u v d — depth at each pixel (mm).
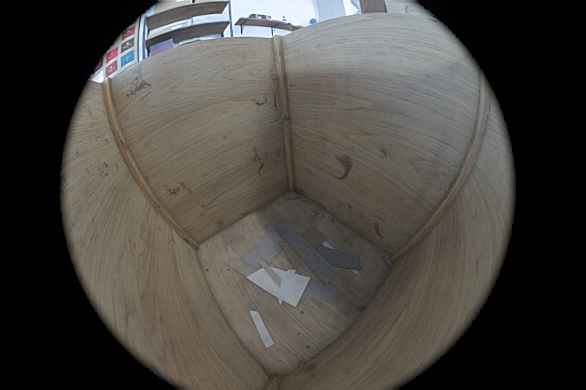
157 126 171
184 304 127
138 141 152
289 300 242
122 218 95
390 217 249
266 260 328
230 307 229
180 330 73
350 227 377
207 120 241
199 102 208
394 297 131
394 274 206
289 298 246
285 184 507
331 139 291
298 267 310
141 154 167
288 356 136
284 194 522
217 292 257
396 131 168
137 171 165
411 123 139
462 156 82
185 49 118
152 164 194
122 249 72
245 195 410
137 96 107
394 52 89
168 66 119
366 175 262
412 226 205
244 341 163
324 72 205
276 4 767
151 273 105
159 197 232
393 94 137
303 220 422
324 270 290
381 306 144
